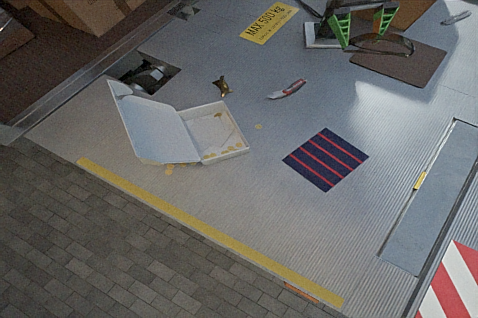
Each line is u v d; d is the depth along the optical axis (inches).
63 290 45.68
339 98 23.39
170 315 44.26
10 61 24.90
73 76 24.19
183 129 18.88
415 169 20.73
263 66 24.80
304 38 26.26
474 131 22.16
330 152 21.12
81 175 54.09
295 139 21.74
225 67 24.73
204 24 26.97
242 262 47.61
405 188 20.10
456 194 19.97
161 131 16.34
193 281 46.34
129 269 47.06
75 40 26.00
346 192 19.96
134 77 31.23
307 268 17.83
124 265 47.32
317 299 17.10
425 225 19.04
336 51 25.59
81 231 49.64
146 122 15.60
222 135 21.25
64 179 53.73
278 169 20.67
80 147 21.35
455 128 22.27
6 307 44.61
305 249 18.31
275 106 23.02
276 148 21.40
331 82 24.09
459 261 18.03
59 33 26.37
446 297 17.15
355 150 21.20
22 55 25.20
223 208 19.43
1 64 24.75
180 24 26.95
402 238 18.67
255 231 18.78
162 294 45.50
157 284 46.12
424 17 27.53
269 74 24.43
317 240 18.55
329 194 19.89
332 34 25.14
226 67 24.73
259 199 19.71
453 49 25.77
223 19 27.27
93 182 53.50
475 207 19.54
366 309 16.88
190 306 44.80
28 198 52.12
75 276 46.57
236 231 18.77
